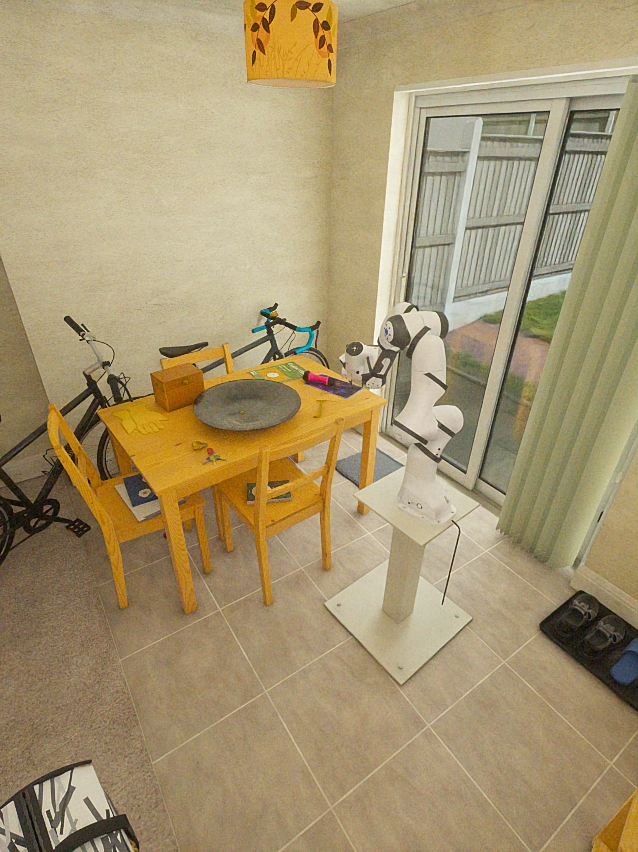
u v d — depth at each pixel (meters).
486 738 1.642
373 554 2.378
